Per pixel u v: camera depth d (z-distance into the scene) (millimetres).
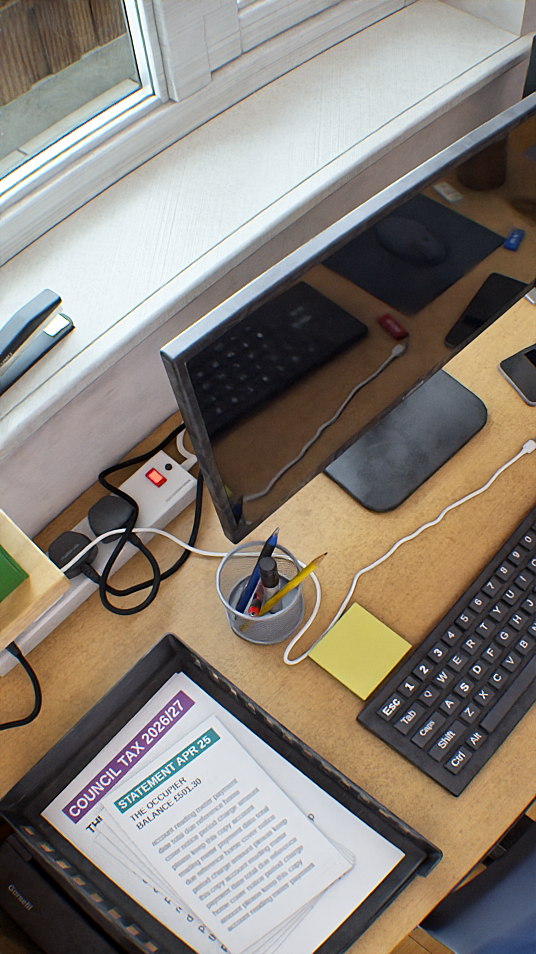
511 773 795
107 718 827
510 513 923
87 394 851
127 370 878
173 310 825
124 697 828
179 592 903
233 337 588
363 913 737
